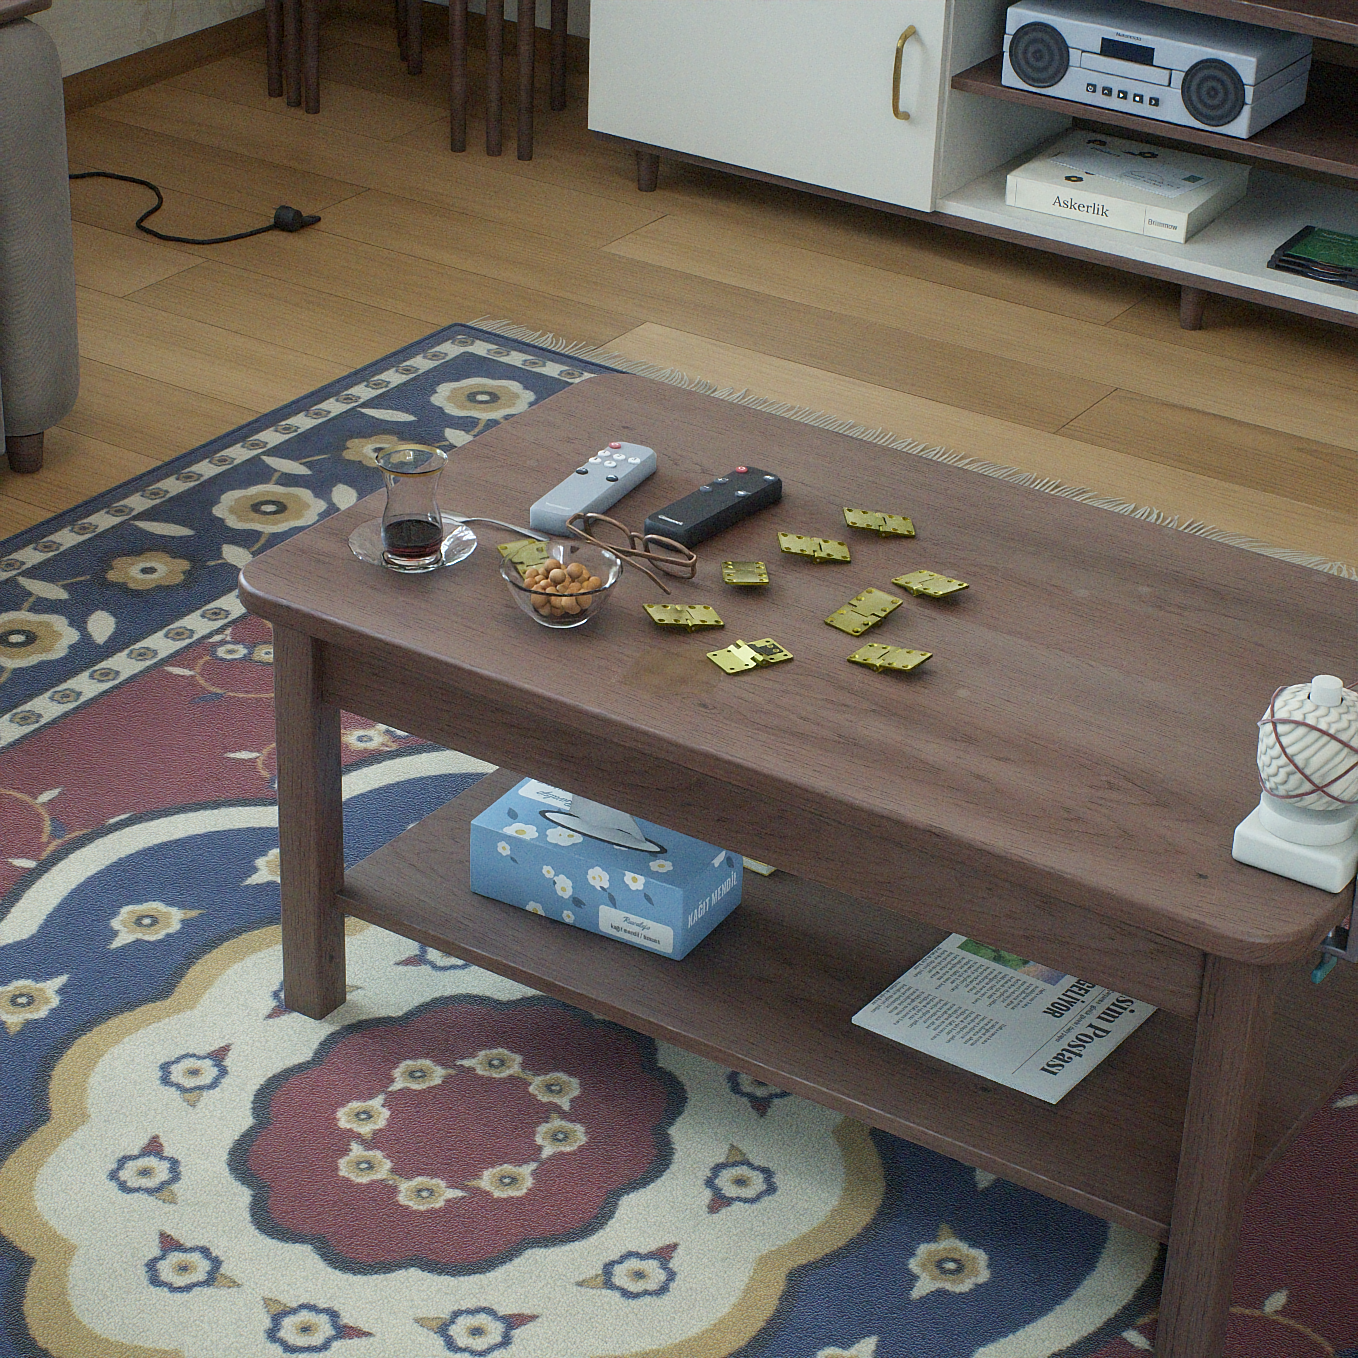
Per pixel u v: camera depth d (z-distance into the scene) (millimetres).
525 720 2667
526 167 5046
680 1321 2580
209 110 5242
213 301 4502
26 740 3380
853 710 2565
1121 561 2824
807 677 2612
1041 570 2802
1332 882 2334
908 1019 2742
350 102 5303
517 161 5070
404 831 3241
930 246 4792
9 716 3424
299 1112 2814
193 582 3718
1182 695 2606
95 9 5190
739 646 2644
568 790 2671
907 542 2843
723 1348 2553
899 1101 2644
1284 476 4094
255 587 2722
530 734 2670
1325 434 4218
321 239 4733
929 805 2436
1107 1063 2702
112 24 5234
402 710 2744
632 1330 2569
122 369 4277
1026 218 4570
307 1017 2944
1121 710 2580
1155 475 4083
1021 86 4487
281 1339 2545
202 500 3915
